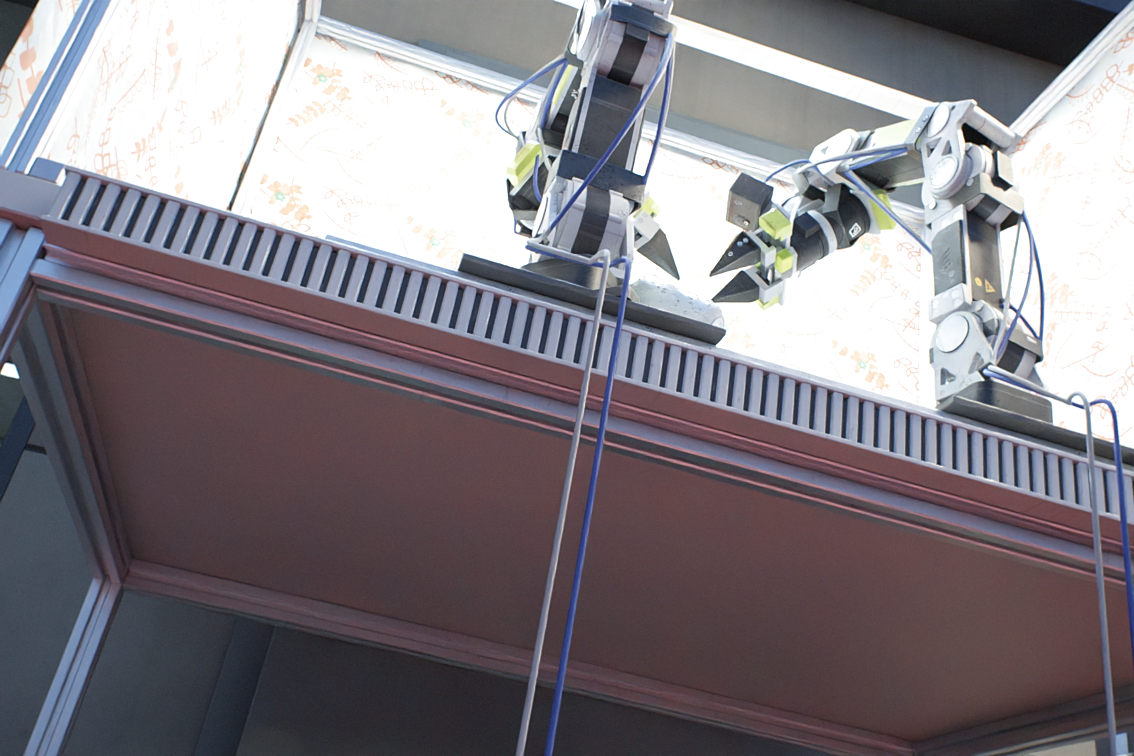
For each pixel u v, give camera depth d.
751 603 1.168
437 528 1.123
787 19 2.522
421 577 1.272
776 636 1.251
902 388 1.898
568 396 0.799
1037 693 1.275
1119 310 1.469
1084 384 1.503
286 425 0.958
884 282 1.988
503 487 1.002
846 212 1.302
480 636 1.452
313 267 0.736
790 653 1.298
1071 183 1.671
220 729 1.588
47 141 0.770
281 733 1.563
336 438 0.966
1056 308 1.605
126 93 1.057
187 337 0.767
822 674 1.351
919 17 2.599
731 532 1.008
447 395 0.789
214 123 1.426
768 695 1.476
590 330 0.772
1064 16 2.534
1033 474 0.823
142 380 0.925
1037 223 1.727
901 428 0.807
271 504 1.138
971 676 1.261
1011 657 1.182
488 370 0.785
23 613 1.610
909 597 1.077
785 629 1.224
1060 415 1.525
